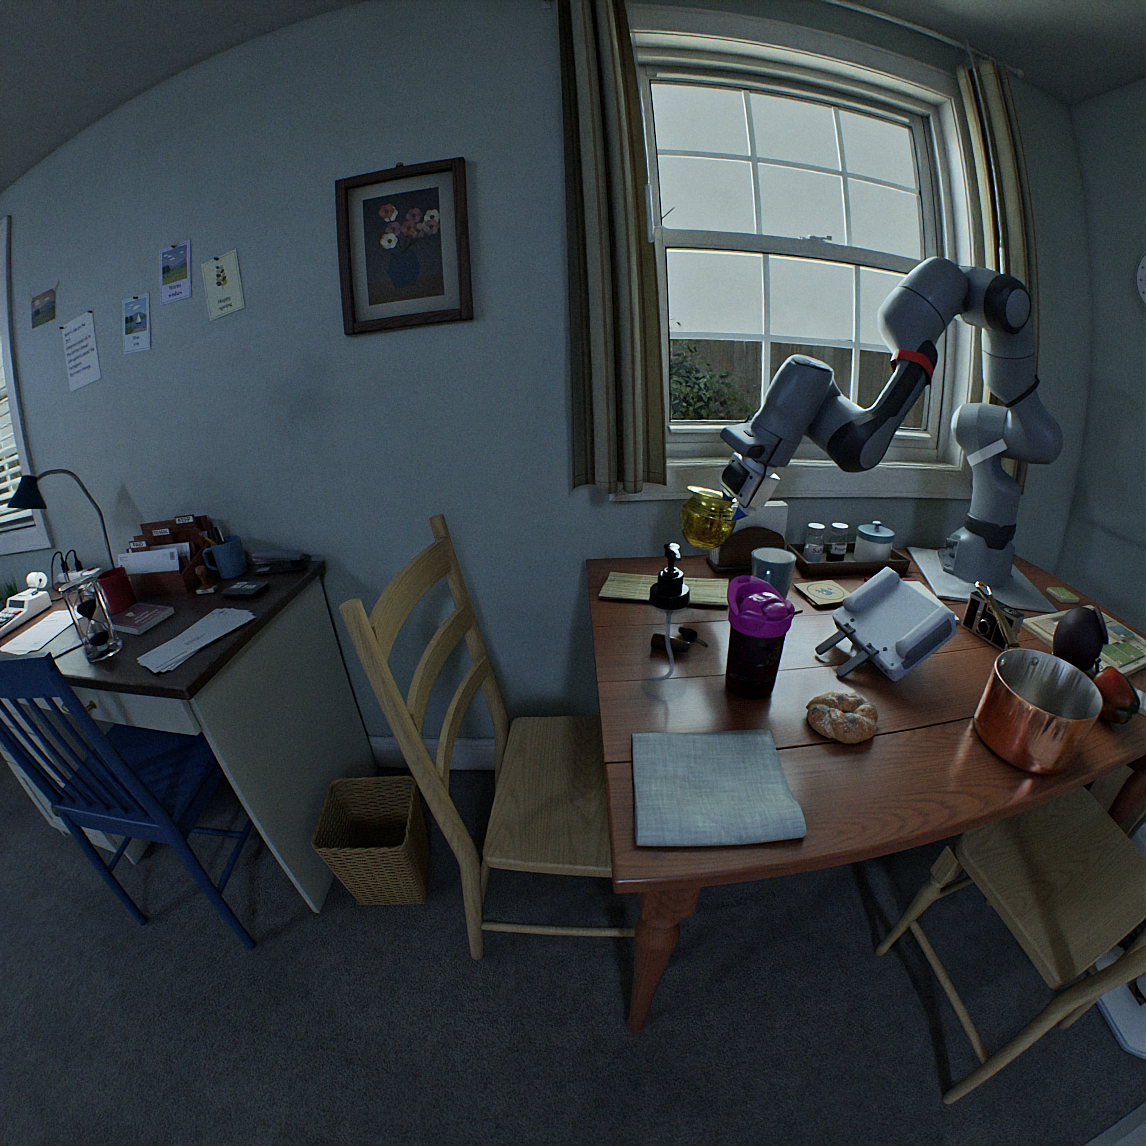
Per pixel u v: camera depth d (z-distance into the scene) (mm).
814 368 640
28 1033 418
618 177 734
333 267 937
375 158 832
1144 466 763
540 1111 578
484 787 1422
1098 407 907
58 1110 299
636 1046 699
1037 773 392
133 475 1134
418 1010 780
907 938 792
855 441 643
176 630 864
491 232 911
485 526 1183
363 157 830
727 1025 714
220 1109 469
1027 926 421
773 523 988
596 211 762
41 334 938
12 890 769
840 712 531
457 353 1021
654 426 1007
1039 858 518
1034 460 703
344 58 708
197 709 722
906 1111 421
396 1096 590
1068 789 371
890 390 620
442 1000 807
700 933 932
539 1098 604
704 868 393
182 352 1001
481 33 697
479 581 1242
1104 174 564
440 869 1142
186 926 879
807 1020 683
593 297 836
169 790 806
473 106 785
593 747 966
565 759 939
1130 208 534
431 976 860
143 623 863
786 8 612
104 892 898
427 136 815
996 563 816
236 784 797
